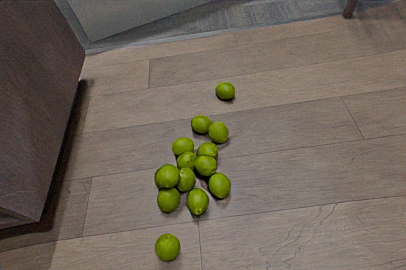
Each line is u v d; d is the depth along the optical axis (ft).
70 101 2.735
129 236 2.230
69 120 3.026
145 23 4.113
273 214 2.210
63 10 4.632
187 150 2.503
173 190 2.218
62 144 2.820
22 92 2.060
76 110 3.173
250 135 2.698
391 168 2.341
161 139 2.787
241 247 2.088
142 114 3.025
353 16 3.672
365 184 2.279
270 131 2.701
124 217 2.331
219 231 2.175
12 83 1.981
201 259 2.068
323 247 2.028
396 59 3.103
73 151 2.817
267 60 3.338
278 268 1.977
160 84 3.289
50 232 2.326
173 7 4.113
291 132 2.667
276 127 2.722
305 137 2.616
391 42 3.278
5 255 2.267
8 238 2.344
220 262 2.041
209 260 2.058
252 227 2.167
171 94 3.166
